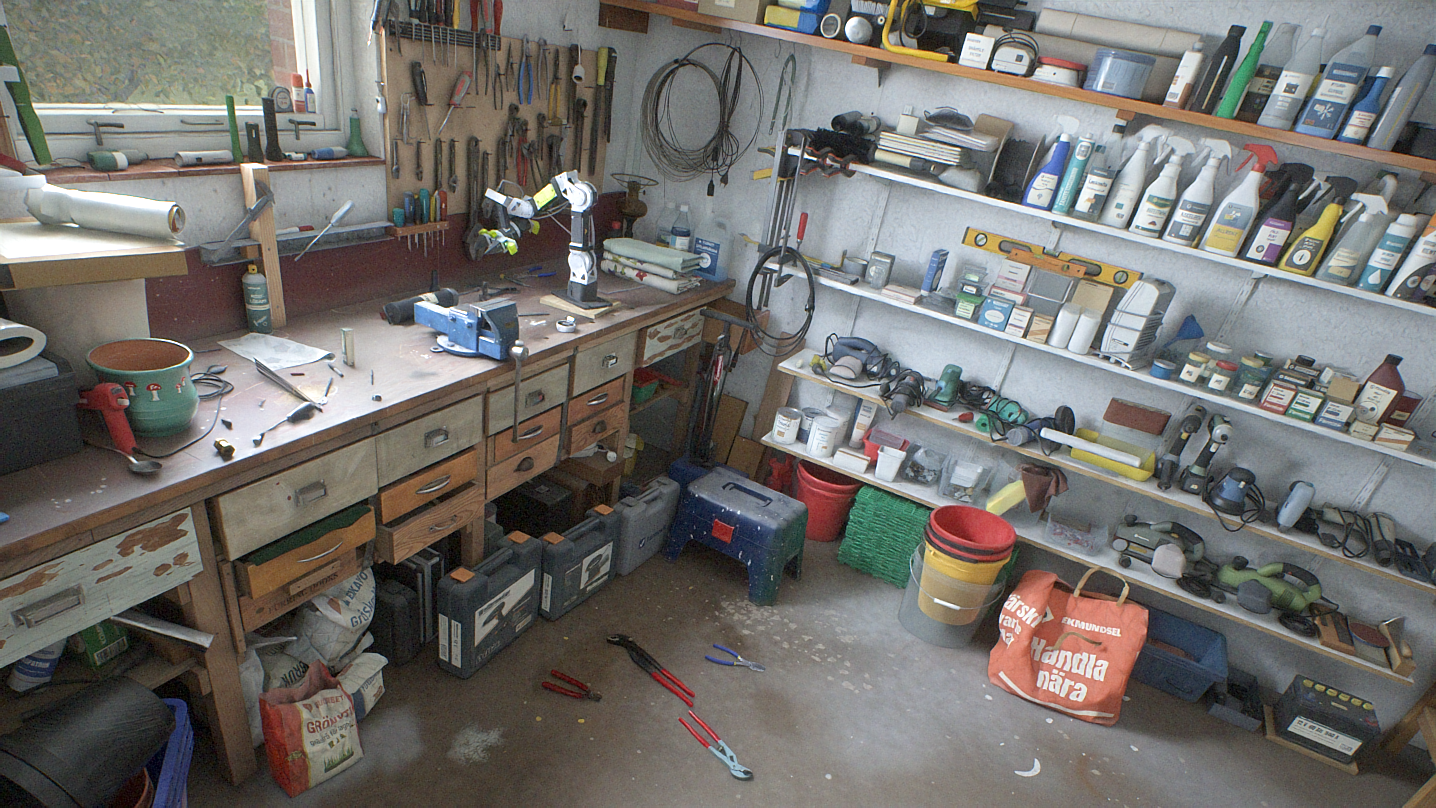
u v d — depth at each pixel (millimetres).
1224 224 2384
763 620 2964
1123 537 3009
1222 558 3024
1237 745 2827
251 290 2073
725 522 2979
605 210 3399
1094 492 3133
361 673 2239
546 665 2575
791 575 3243
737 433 3679
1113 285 2807
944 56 2484
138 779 1616
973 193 2637
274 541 1895
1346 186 2237
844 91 2933
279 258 2173
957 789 2430
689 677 2641
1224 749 2797
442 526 2273
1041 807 2427
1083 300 2780
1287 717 2837
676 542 3124
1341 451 2711
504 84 2635
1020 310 2725
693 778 2294
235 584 1779
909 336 3201
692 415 3705
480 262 2859
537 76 2729
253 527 1730
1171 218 2454
